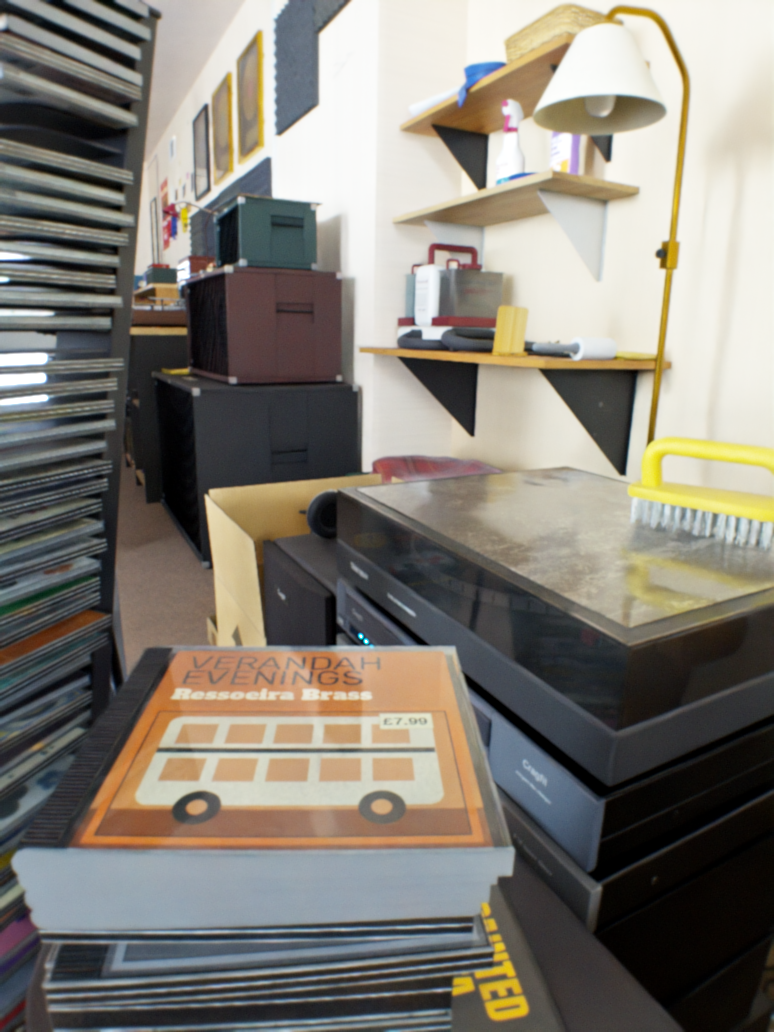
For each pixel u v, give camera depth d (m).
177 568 2.309
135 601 2.019
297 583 0.883
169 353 3.035
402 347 2.030
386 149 2.161
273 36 2.866
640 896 0.453
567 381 1.619
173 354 3.044
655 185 1.592
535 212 1.942
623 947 0.468
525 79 1.664
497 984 0.257
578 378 1.633
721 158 1.425
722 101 1.403
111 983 0.189
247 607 1.311
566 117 1.285
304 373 2.337
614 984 0.328
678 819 0.457
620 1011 0.313
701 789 0.462
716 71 1.405
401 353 1.994
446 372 2.306
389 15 2.053
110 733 0.228
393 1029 0.223
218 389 2.160
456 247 2.117
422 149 2.220
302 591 0.869
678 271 1.564
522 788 0.474
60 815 0.187
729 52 1.371
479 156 2.161
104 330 0.609
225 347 2.276
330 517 1.058
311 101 2.539
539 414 2.084
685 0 1.446
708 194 1.466
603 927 0.451
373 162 2.171
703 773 0.457
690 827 0.476
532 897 0.384
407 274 2.309
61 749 0.591
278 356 2.276
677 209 1.330
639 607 0.422
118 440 0.637
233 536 1.306
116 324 0.616
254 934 0.203
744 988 0.600
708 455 0.568
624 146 1.662
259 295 2.193
